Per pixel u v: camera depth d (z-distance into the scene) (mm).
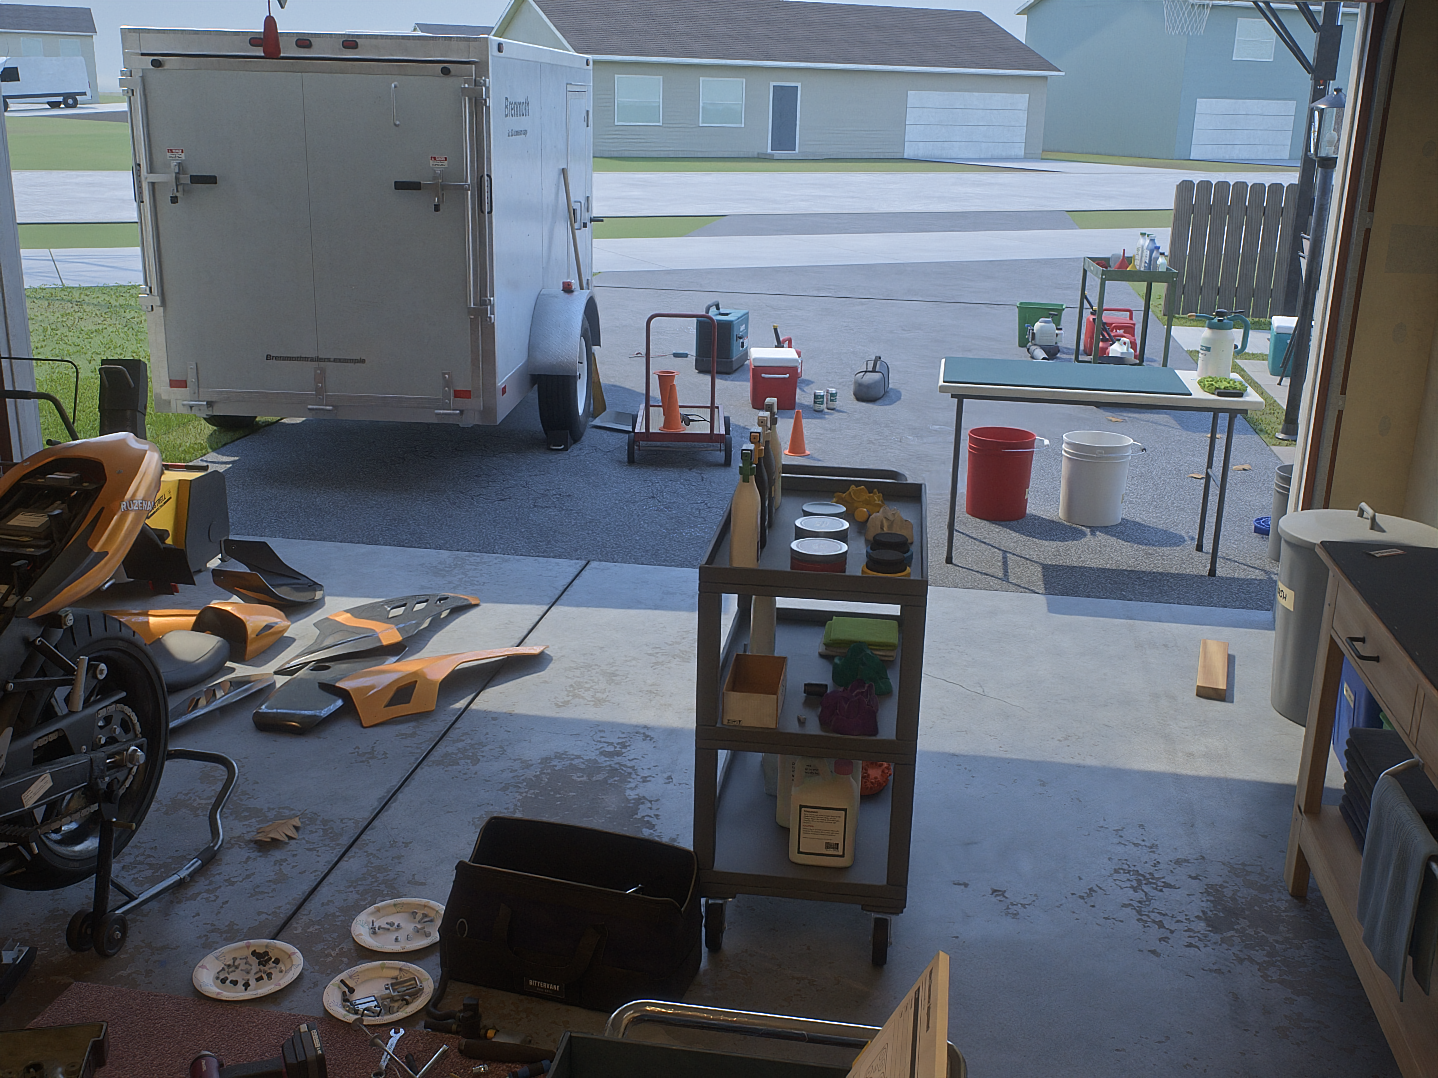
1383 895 2541
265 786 3896
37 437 5972
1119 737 4329
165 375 6626
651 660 4830
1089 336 10929
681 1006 1581
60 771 2988
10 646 2866
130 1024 2891
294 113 6260
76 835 3251
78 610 3232
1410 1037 2594
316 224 6391
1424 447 4828
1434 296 4796
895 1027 1301
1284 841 3738
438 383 6564
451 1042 2859
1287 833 3780
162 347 6589
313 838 3632
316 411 6641
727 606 5361
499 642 4955
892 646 3514
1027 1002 3040
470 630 5059
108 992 2991
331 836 3644
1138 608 5450
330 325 6517
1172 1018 3000
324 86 6220
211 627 4794
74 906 3309
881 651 3509
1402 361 4869
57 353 9991
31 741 2945
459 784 3933
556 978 2929
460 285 6430
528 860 3236
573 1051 1522
